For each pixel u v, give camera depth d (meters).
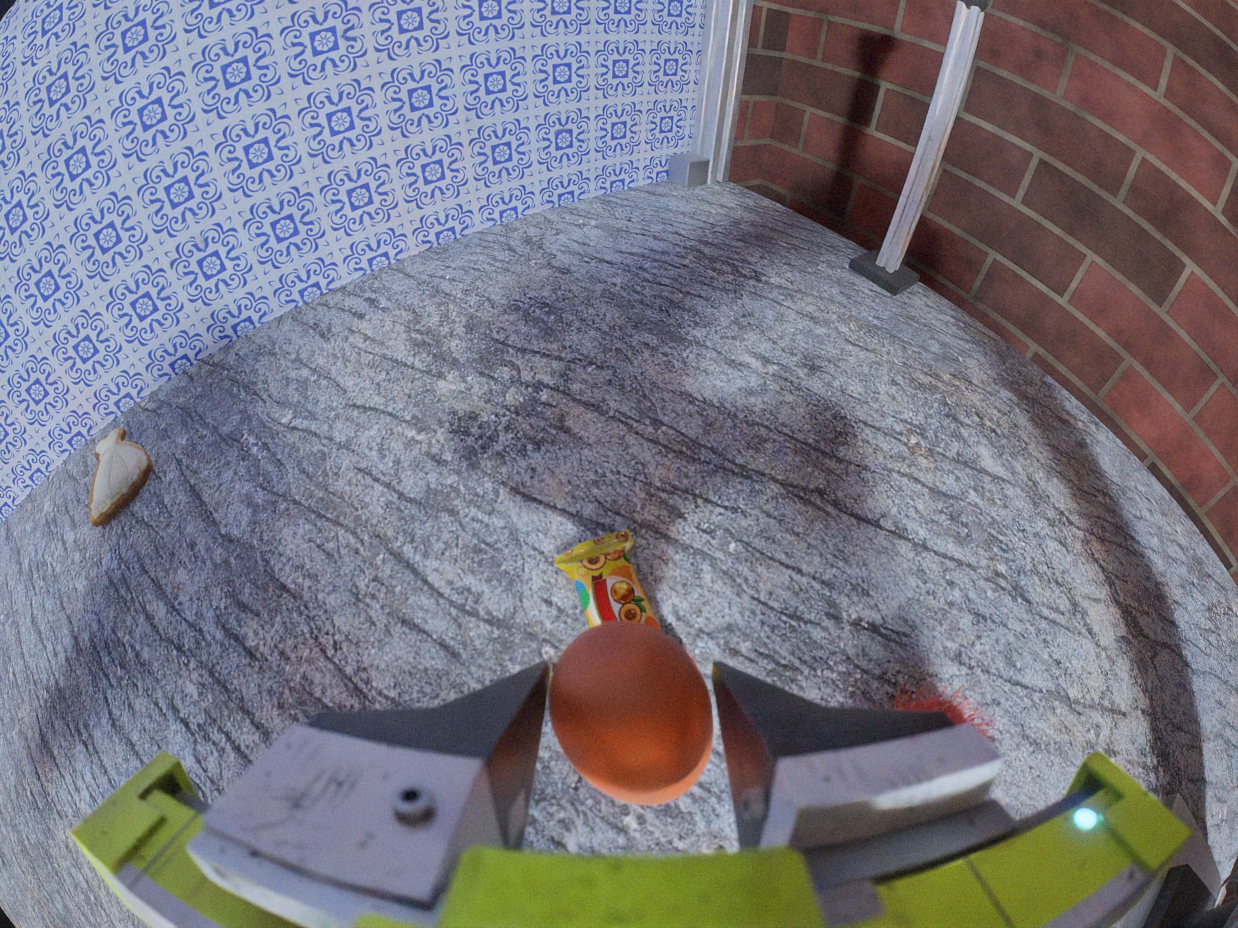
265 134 0.247
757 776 0.072
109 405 0.268
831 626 0.213
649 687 0.103
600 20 0.344
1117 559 0.232
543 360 0.320
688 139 0.523
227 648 0.184
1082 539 0.243
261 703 0.171
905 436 0.292
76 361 0.221
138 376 0.281
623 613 0.200
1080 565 0.230
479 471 0.262
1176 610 0.200
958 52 0.235
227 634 0.189
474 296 0.369
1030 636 0.204
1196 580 0.214
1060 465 0.284
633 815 0.161
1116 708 0.168
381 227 0.376
